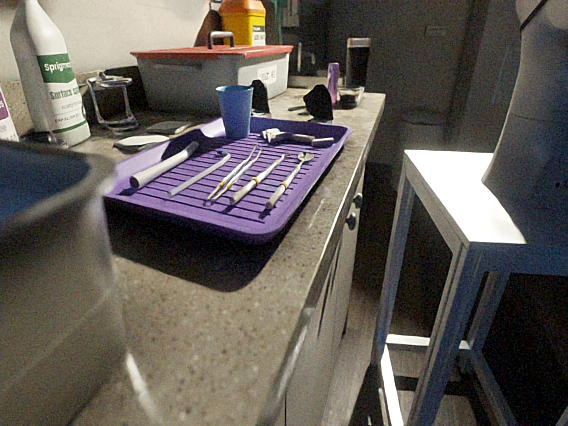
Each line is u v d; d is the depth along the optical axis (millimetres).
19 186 181
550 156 573
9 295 108
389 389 992
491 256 507
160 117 695
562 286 1596
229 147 497
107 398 158
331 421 1047
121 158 467
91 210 137
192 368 172
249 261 254
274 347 184
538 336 1333
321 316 579
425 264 1761
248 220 304
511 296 1539
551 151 576
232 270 245
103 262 149
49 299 123
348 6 2427
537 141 582
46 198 176
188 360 177
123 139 532
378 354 1107
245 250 267
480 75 1817
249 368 173
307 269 245
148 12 802
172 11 882
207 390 162
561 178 594
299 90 1006
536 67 557
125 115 717
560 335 1335
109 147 513
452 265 556
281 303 215
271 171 401
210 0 1041
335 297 761
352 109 755
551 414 1053
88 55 665
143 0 781
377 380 1172
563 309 1462
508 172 626
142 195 351
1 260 103
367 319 1426
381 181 2748
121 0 721
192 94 702
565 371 1189
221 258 258
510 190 625
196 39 1002
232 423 148
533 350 1273
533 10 558
